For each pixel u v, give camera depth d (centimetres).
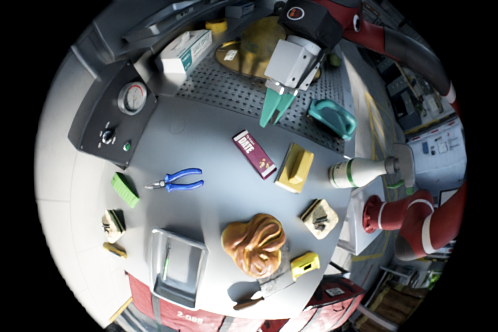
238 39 33.8
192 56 31.5
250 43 27.8
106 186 24.7
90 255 15.1
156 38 13.7
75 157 13.5
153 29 11.6
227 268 26.6
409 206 22.4
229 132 31.8
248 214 29.4
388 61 159.1
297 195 31.5
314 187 32.4
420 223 12.1
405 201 28.3
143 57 22.9
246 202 29.8
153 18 13.1
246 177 30.7
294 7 7.3
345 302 39.0
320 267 29.2
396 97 171.9
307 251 29.6
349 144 36.3
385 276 98.1
